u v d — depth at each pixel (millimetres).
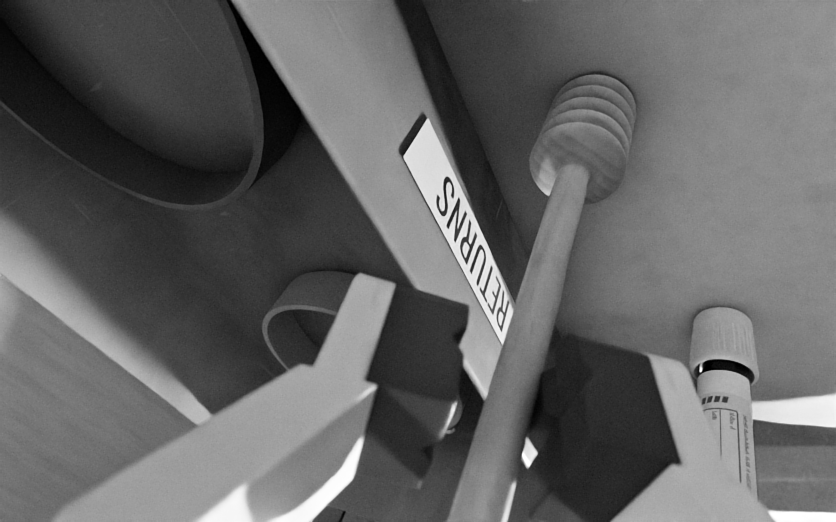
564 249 82
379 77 89
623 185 130
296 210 186
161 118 177
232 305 268
